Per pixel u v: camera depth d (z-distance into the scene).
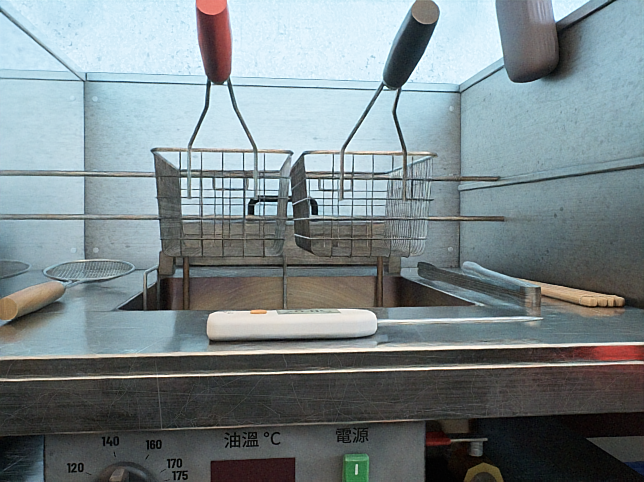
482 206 0.908
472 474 0.468
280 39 0.969
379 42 0.989
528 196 0.759
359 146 0.981
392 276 0.849
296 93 0.967
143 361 0.350
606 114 0.594
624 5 0.565
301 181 0.617
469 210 0.961
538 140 0.733
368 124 0.982
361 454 0.382
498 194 0.850
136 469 0.364
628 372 0.387
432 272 0.783
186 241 0.829
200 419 0.355
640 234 0.542
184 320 0.467
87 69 0.934
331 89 0.973
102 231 0.935
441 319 0.418
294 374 0.361
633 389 0.388
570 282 0.660
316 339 0.394
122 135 0.935
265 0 0.965
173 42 0.948
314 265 0.854
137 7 0.940
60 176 0.774
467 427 0.553
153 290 0.724
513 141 0.802
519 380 0.379
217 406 0.356
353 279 0.844
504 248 0.830
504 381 0.377
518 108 0.787
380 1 0.987
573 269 0.654
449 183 1.001
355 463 0.378
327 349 0.365
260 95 0.960
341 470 0.386
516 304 0.563
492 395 0.377
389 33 0.990
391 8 0.990
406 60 0.444
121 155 0.936
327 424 0.384
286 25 0.970
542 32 0.664
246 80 0.953
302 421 0.362
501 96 0.840
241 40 0.961
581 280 0.638
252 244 0.840
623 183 0.567
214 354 0.355
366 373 0.367
